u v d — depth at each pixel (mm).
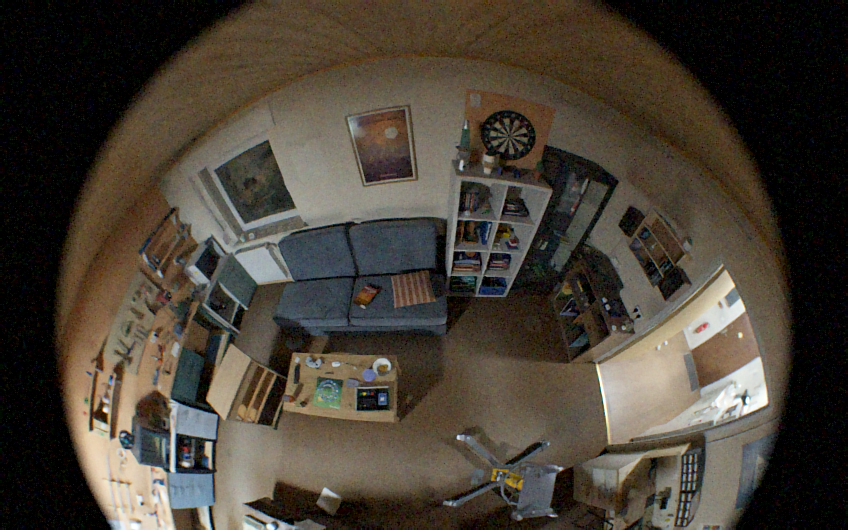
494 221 1561
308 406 1513
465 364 2132
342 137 1173
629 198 1186
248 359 1353
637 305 1364
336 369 1671
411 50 519
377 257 2059
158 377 1069
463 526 1364
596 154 1068
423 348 2223
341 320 1940
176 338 1309
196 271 1577
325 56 372
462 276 2385
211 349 1993
